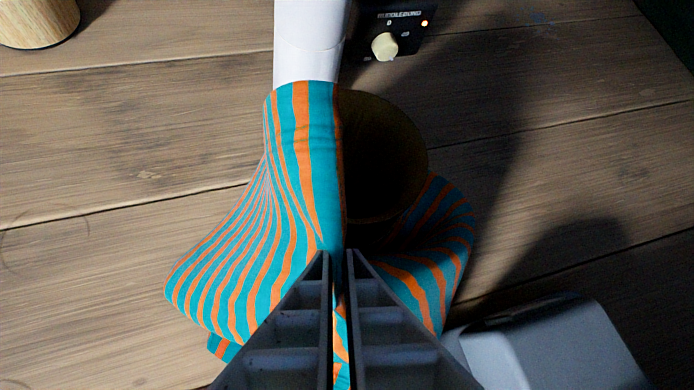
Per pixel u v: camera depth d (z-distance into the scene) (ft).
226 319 0.608
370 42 1.135
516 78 1.333
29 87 0.998
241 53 1.176
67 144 0.950
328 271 0.382
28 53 1.041
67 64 1.048
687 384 0.962
